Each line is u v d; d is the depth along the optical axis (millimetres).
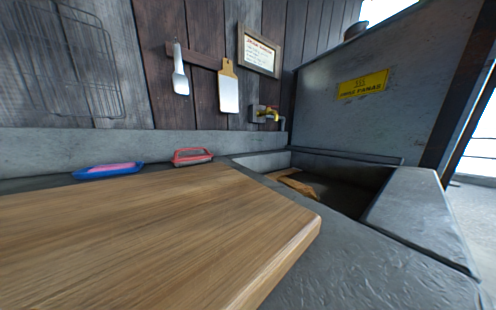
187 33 412
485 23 271
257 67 553
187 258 74
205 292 58
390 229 124
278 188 215
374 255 98
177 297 56
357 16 1020
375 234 118
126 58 337
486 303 72
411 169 338
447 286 78
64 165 289
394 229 124
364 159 436
